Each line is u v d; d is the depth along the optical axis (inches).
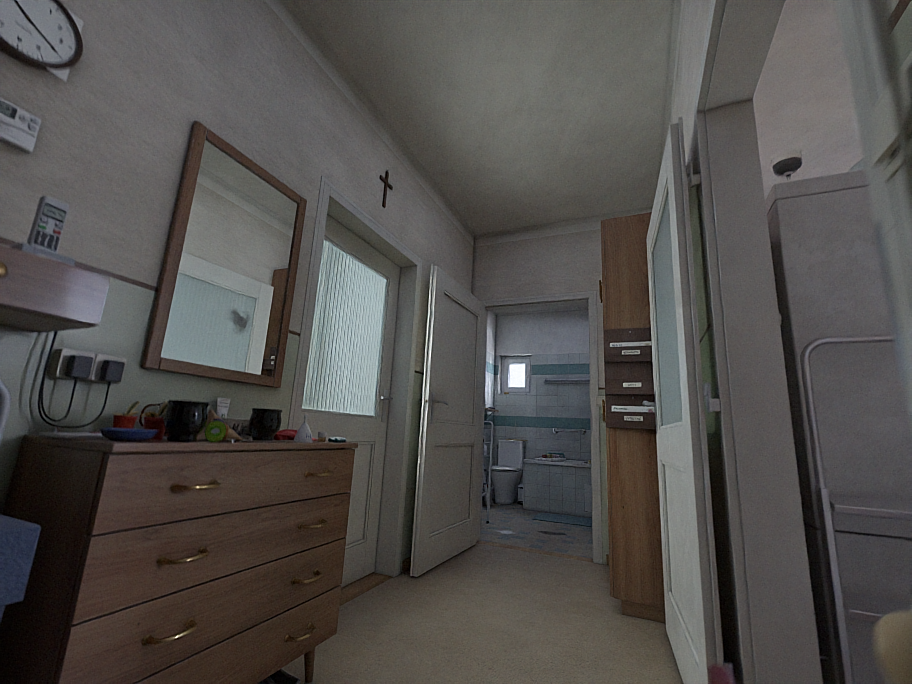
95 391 44.20
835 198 51.98
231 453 42.87
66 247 42.40
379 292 104.80
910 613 11.15
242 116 62.47
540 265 139.98
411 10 72.00
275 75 68.70
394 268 110.70
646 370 88.40
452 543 112.36
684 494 57.49
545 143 102.82
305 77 75.16
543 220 139.34
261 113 65.76
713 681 12.43
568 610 81.83
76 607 30.73
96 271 44.69
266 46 67.21
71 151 43.08
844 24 17.75
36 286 32.57
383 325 105.39
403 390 104.81
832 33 72.19
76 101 43.64
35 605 32.52
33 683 30.60
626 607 81.17
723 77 49.98
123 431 34.94
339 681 55.18
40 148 40.81
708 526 46.05
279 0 70.16
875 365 47.00
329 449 57.08
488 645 66.63
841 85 82.30
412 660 61.13
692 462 48.33
